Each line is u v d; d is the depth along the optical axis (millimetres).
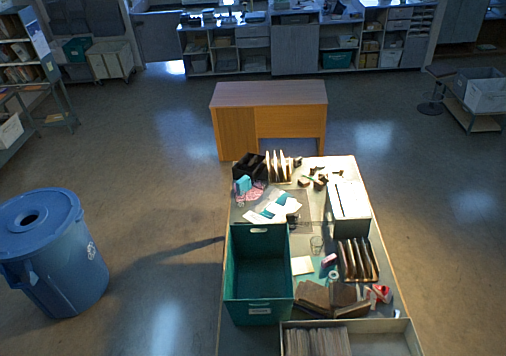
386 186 3743
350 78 5831
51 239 2294
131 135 4872
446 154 4103
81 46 5859
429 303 2693
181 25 5707
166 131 4893
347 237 2212
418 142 4321
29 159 4575
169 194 3863
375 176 3879
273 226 1979
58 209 2515
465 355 2388
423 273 2899
